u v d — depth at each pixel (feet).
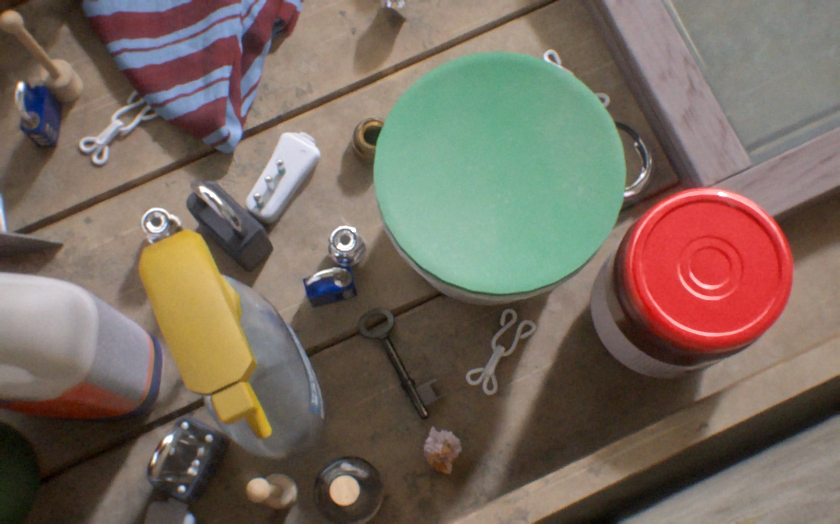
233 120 2.502
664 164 2.530
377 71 2.571
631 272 1.995
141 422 2.401
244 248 2.305
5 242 2.380
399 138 2.139
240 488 2.374
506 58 2.169
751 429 2.967
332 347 2.444
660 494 2.323
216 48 2.486
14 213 2.494
